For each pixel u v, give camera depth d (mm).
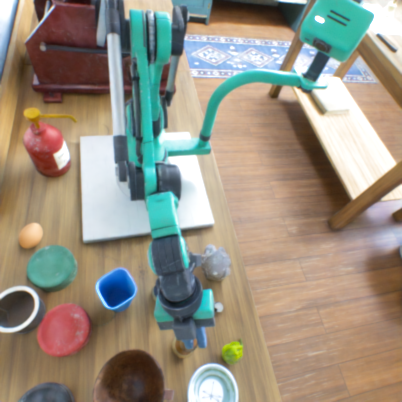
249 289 653
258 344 595
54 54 770
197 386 529
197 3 2676
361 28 420
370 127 2088
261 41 2884
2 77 767
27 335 532
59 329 510
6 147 723
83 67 817
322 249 1732
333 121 2048
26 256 606
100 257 632
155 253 304
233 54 2670
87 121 831
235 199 1813
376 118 2544
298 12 3010
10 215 646
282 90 2517
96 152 756
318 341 1443
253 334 603
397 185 1399
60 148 659
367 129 2069
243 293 646
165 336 572
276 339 1413
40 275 552
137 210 688
